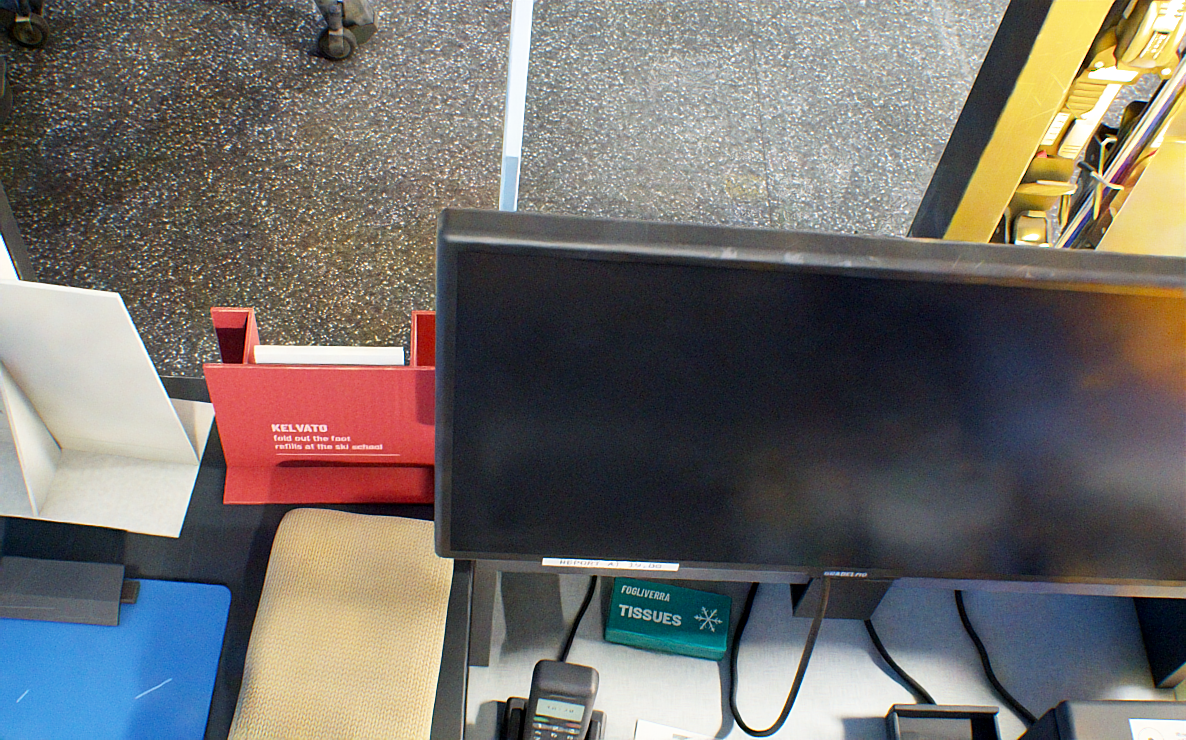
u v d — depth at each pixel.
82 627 0.918
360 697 0.867
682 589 1.169
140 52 2.659
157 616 0.928
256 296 2.349
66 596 0.916
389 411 0.951
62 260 2.349
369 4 2.808
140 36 2.684
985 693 1.170
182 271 2.363
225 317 0.927
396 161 2.564
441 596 0.917
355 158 2.557
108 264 2.354
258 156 2.534
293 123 2.592
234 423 0.952
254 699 0.861
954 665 1.182
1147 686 1.190
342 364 0.908
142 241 2.391
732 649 1.162
